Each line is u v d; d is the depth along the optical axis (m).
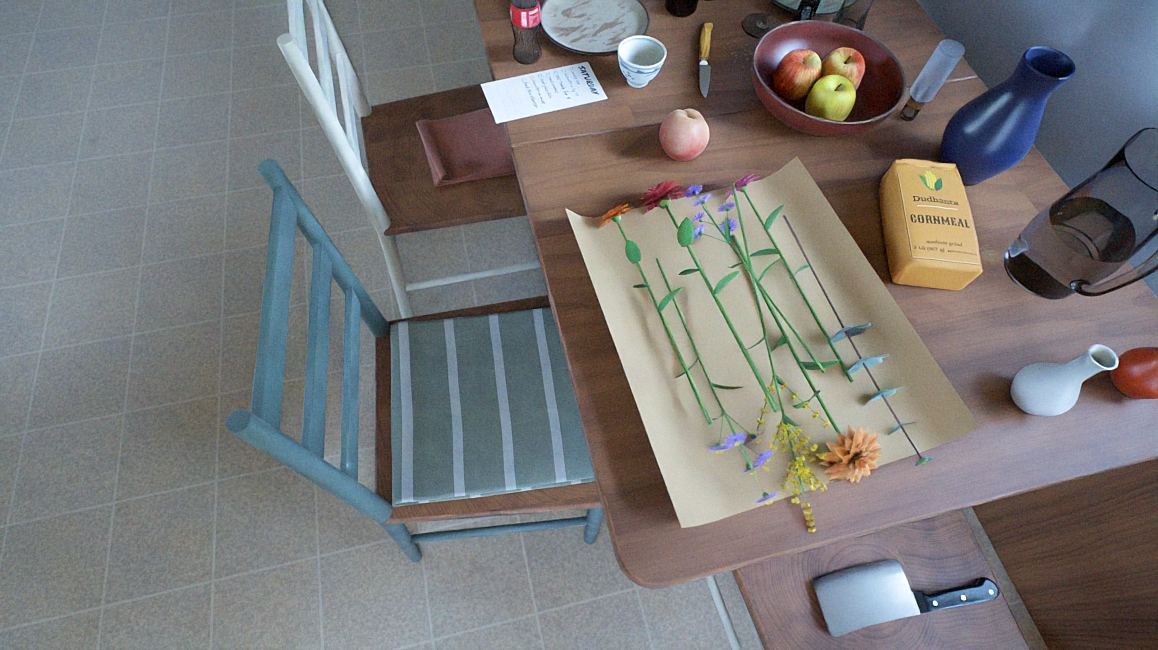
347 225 1.853
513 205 1.337
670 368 0.828
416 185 1.356
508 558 1.413
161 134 2.008
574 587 1.388
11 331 1.649
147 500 1.449
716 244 0.930
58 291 1.713
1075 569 1.275
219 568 1.383
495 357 1.151
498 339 1.168
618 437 0.782
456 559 1.408
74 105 2.059
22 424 1.528
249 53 2.209
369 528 1.435
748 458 0.749
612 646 1.333
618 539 0.722
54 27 2.245
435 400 1.107
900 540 1.022
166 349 1.638
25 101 2.061
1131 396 0.820
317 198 1.899
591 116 1.055
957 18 1.479
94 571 1.371
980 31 1.424
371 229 1.849
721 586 1.398
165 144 1.988
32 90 2.086
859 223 0.961
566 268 0.903
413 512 1.020
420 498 1.013
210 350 1.641
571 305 0.873
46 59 2.162
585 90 1.084
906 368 0.823
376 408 1.105
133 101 2.076
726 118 1.063
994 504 1.436
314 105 0.998
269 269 0.739
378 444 1.073
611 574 1.403
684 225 0.869
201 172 1.936
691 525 0.709
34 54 2.172
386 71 2.185
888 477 0.767
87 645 1.302
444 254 1.813
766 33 1.063
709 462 0.767
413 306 1.725
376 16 2.330
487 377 1.131
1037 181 1.016
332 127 1.043
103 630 1.316
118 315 1.683
